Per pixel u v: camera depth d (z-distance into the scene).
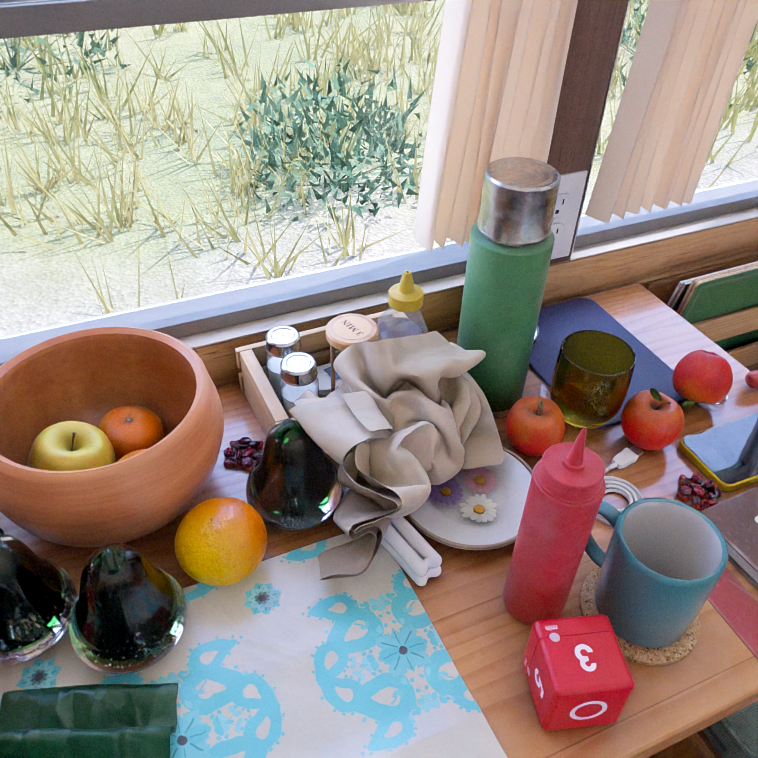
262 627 0.618
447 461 0.679
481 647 0.611
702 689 0.589
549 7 0.675
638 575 0.559
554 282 0.976
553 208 0.676
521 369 0.783
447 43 0.677
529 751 0.549
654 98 0.803
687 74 0.799
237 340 0.821
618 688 0.526
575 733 0.560
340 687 0.581
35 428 0.718
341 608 0.634
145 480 0.594
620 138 0.830
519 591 0.608
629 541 0.634
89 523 0.592
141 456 0.588
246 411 0.816
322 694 0.576
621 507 0.728
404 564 0.656
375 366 0.682
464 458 0.736
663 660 0.600
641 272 1.037
